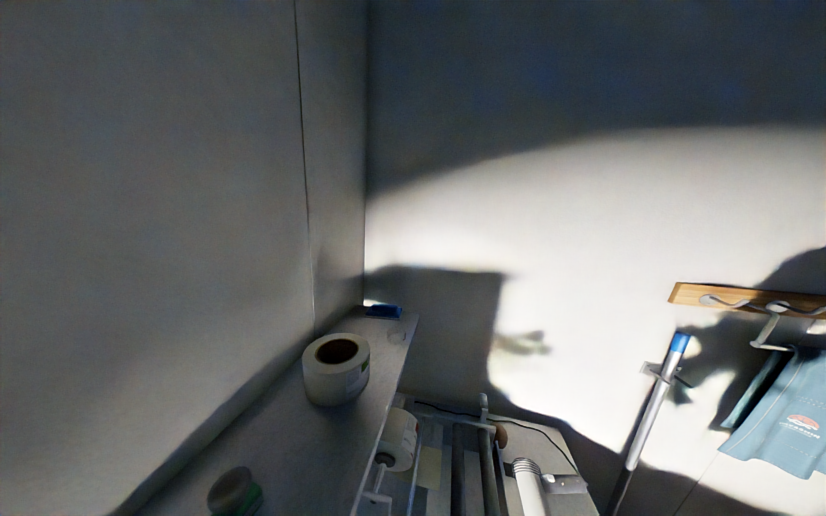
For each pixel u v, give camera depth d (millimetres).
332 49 441
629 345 655
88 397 189
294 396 379
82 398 186
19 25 140
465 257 684
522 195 604
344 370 351
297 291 437
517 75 534
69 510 187
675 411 681
